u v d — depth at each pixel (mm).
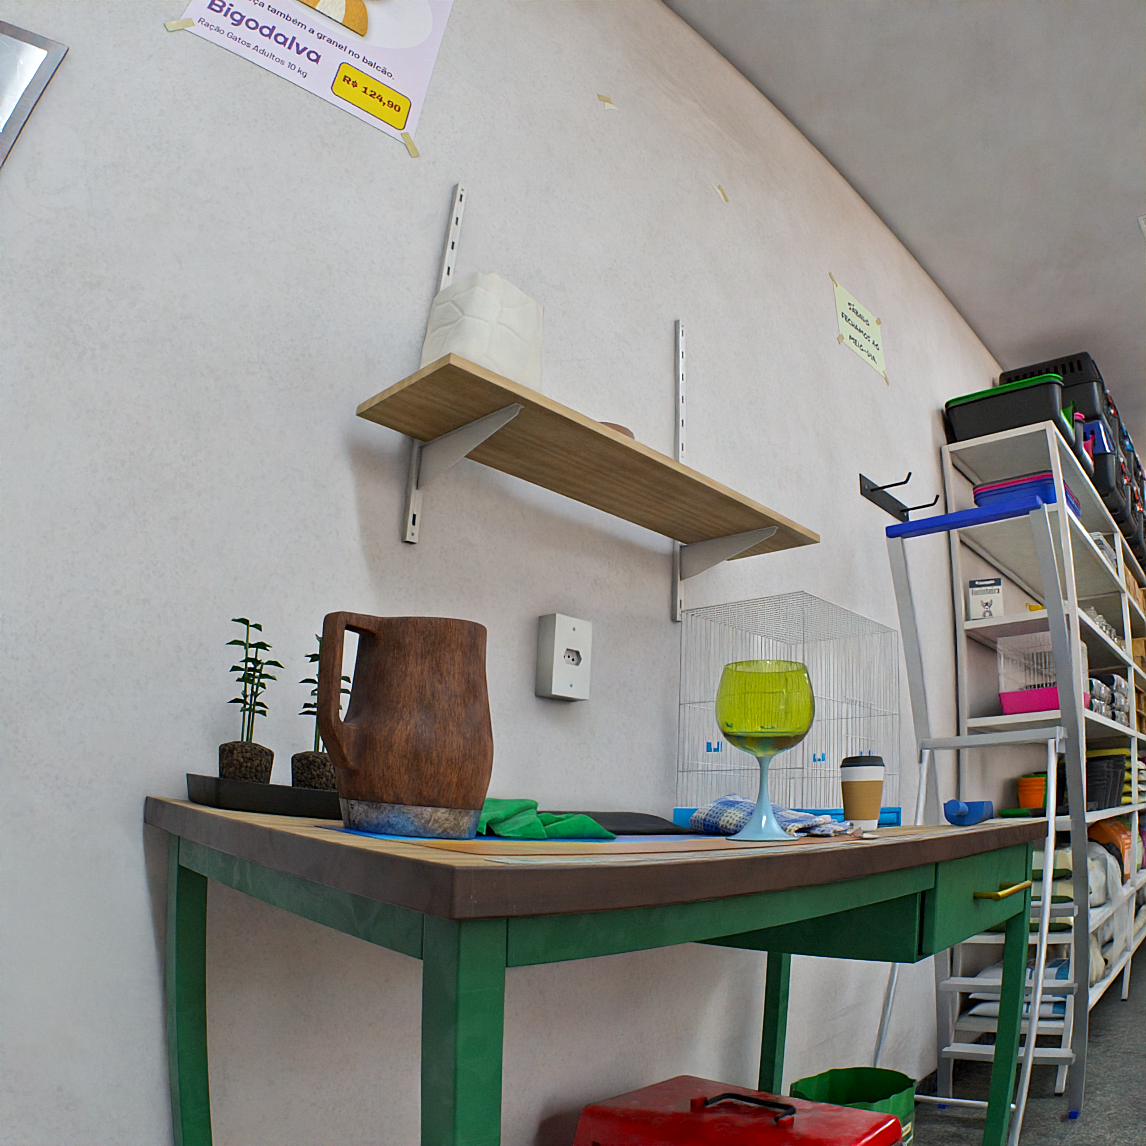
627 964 1273
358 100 1140
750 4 1904
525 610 1244
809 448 1984
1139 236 2574
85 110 809
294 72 1055
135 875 765
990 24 1820
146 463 855
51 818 710
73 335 798
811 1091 1218
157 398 872
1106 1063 2050
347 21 1138
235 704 895
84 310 809
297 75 1058
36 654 731
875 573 2150
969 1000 2369
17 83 722
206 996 788
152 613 838
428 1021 430
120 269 846
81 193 808
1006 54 1915
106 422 822
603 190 1559
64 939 687
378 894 449
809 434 1997
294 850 526
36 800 702
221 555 911
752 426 1803
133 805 782
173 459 880
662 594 1482
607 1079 1195
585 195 1514
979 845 959
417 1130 935
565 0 1595
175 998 699
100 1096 660
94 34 812
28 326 756
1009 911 1113
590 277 1482
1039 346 3452
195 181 928
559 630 1238
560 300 1411
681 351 1631
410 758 617
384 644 654
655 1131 919
